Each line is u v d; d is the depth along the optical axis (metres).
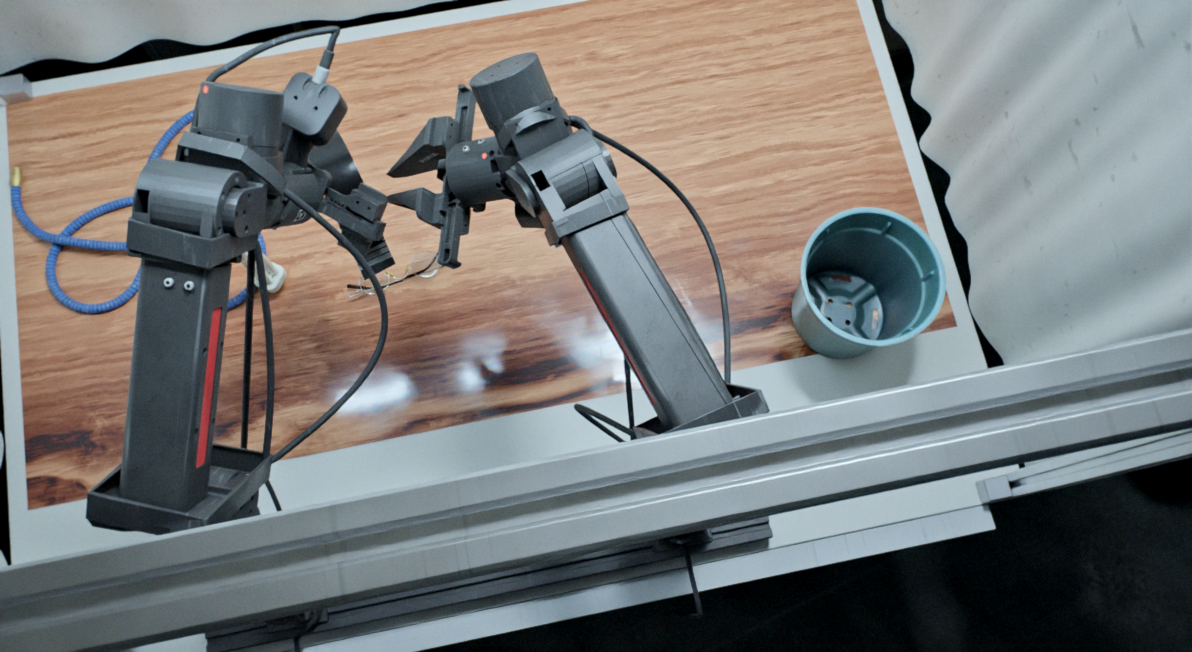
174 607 0.299
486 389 1.257
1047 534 1.962
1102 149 0.982
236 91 0.751
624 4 1.404
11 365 1.261
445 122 0.919
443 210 0.906
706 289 1.294
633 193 1.329
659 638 1.905
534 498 0.312
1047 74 1.060
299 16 1.383
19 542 1.204
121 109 1.355
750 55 1.384
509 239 1.310
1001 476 1.207
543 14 1.399
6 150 1.339
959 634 1.911
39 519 1.211
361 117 1.355
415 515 0.306
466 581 1.166
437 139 0.917
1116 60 0.925
